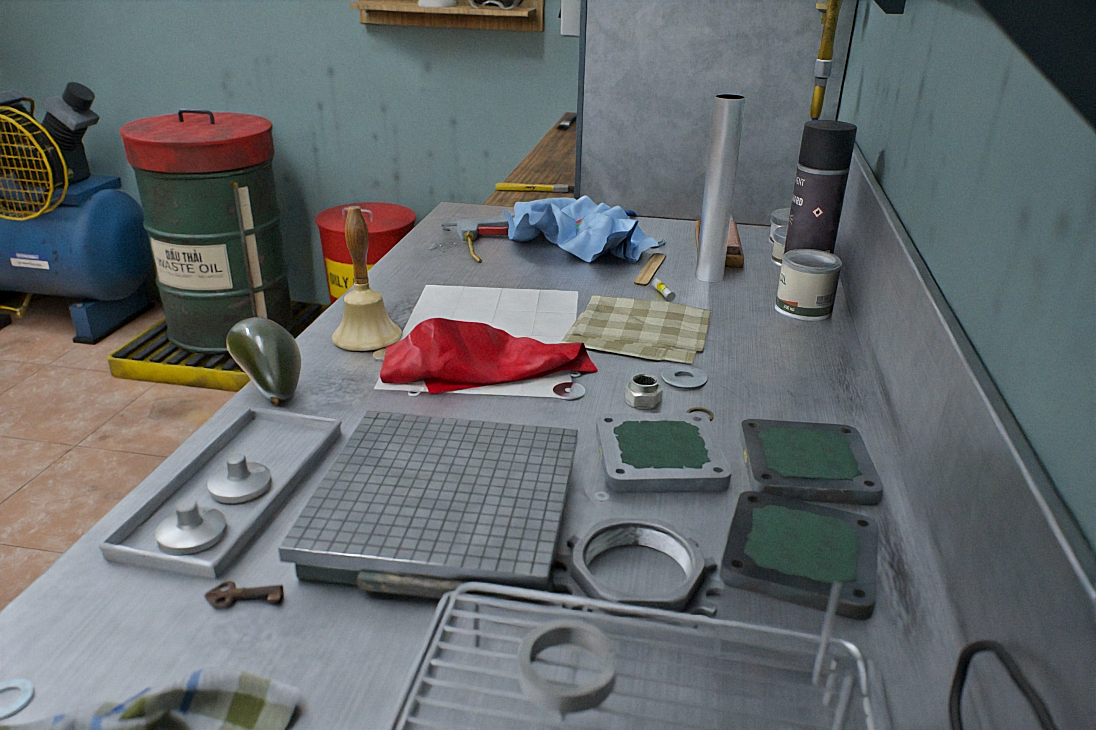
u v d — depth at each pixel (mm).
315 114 2785
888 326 892
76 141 2739
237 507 718
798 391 924
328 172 2868
